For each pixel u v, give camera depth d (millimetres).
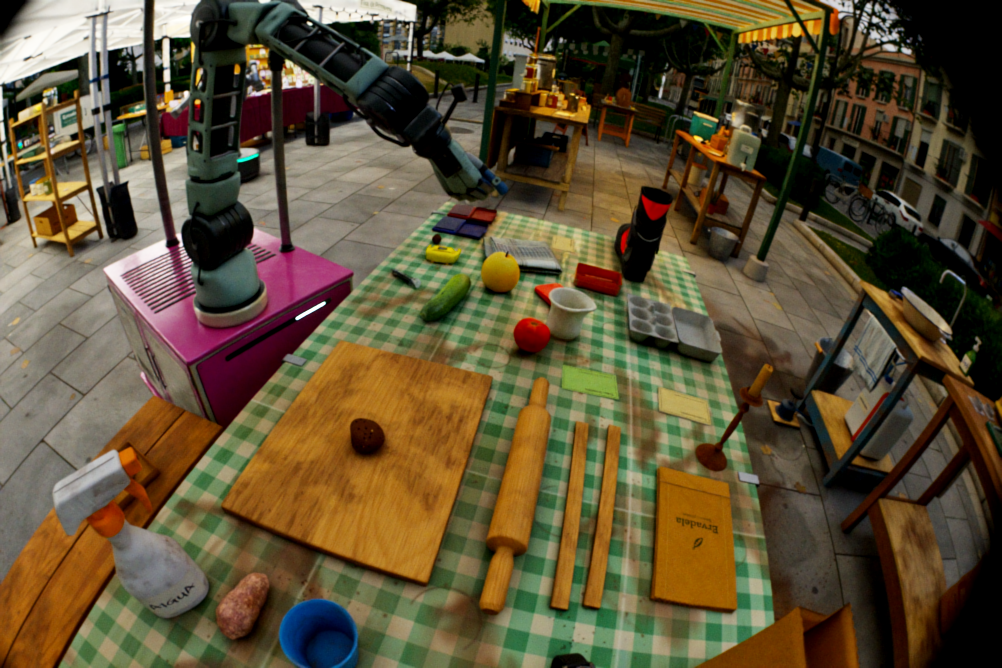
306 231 2835
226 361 914
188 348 851
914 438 1716
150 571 309
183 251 1208
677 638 397
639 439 645
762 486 1454
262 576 397
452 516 517
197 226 785
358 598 420
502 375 734
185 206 3195
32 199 2206
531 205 3653
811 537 1251
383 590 432
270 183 3690
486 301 915
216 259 825
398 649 381
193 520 457
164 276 1081
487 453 601
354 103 566
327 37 535
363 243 2735
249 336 947
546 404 689
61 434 1269
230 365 929
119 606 342
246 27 516
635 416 684
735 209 4974
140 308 950
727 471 601
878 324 1214
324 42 521
